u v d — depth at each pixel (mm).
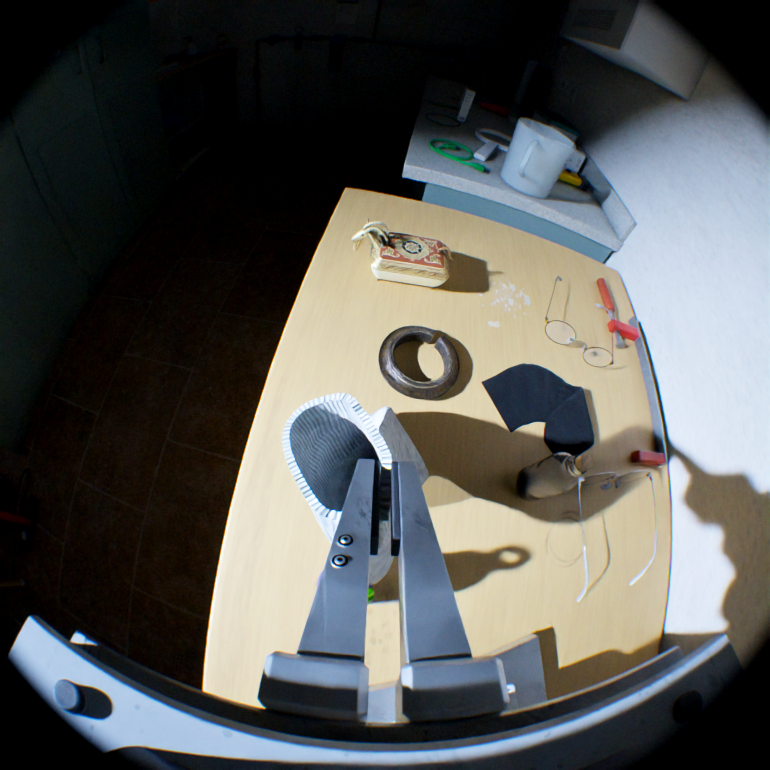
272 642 226
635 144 466
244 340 1329
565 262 527
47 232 821
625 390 415
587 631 253
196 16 1107
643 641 240
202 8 1050
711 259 313
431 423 349
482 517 310
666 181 394
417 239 411
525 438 356
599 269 545
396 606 260
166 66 1011
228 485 1060
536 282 482
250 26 1318
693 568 257
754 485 201
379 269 391
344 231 468
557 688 217
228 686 192
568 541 305
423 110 723
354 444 166
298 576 261
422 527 77
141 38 672
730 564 195
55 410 1017
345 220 481
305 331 379
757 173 169
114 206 1223
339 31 1430
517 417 364
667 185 394
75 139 728
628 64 324
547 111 712
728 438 267
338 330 385
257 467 302
